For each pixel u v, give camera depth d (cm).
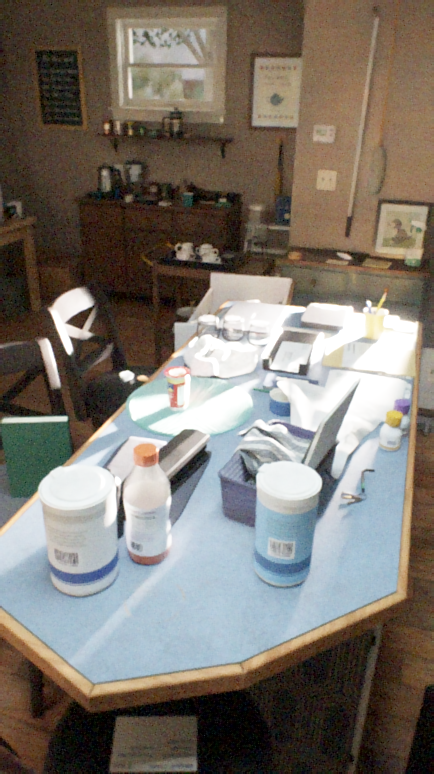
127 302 532.5
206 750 109.9
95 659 96.3
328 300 366.4
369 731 183.0
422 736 124.6
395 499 134.9
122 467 143.3
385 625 218.9
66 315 231.5
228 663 96.1
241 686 96.2
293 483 104.4
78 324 482.4
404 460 149.0
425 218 360.1
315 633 101.5
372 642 137.3
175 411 168.4
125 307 520.7
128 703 93.1
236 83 457.4
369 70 335.6
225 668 95.2
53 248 567.4
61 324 221.2
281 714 154.6
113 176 502.5
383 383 185.0
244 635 100.9
